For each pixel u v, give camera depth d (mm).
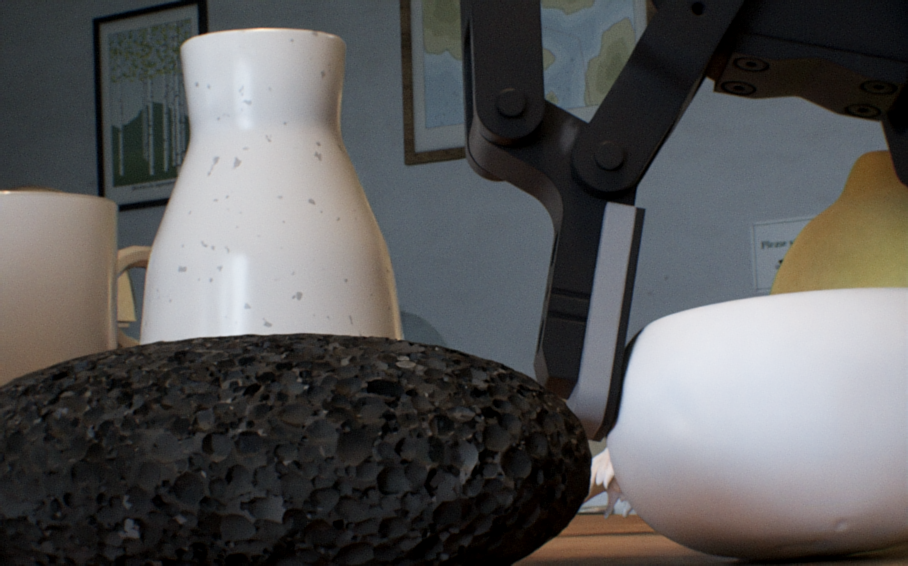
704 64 411
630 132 412
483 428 296
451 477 294
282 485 293
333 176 518
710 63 429
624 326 404
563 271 410
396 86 5722
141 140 6230
